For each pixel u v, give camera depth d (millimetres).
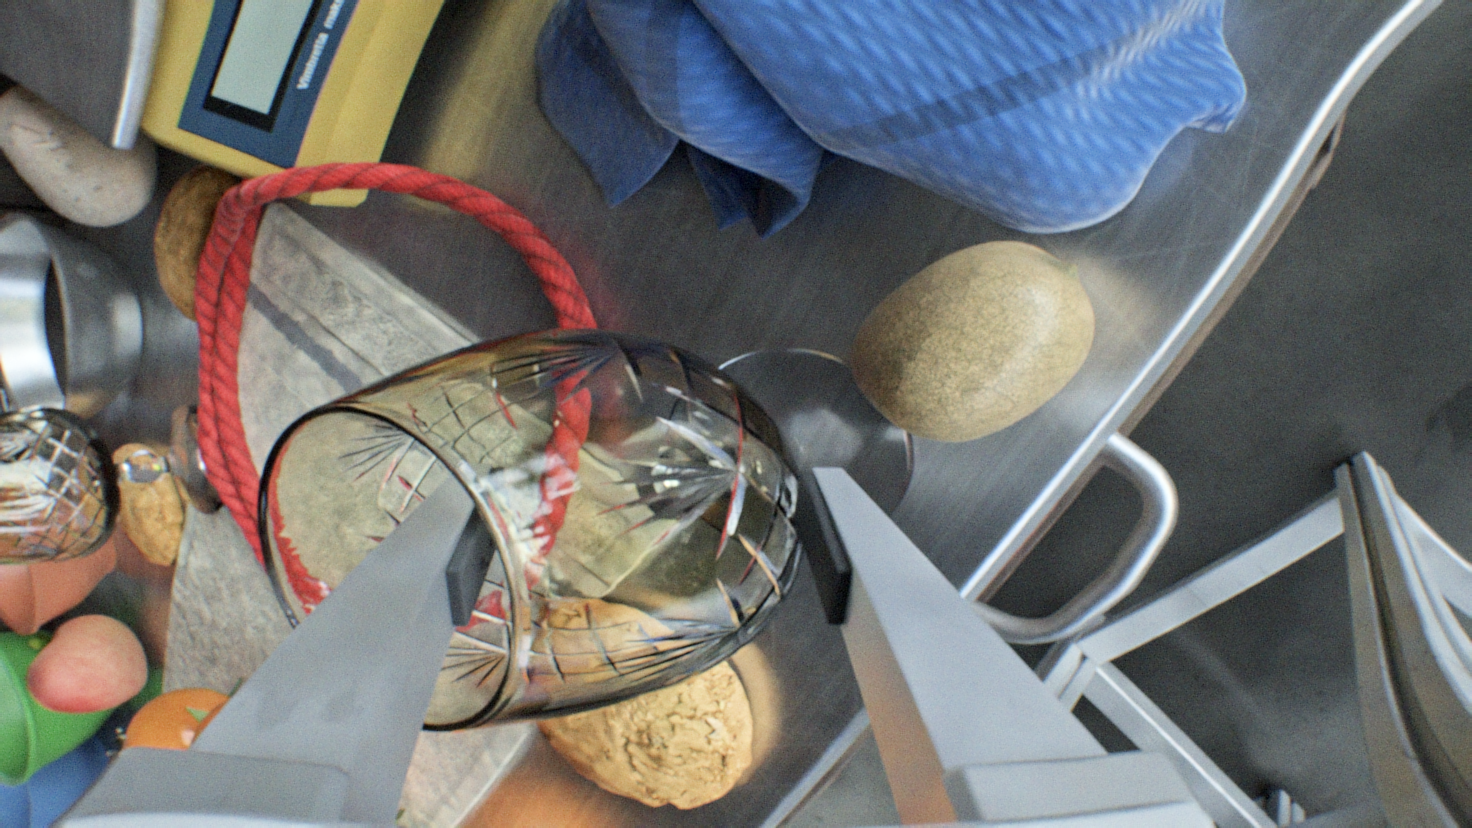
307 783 63
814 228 213
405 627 89
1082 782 67
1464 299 742
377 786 75
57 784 620
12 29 298
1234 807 813
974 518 205
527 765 316
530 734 311
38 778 613
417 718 91
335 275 316
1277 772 909
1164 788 66
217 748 68
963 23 140
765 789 256
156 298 416
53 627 681
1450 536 782
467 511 116
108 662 481
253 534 370
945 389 155
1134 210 174
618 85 214
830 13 142
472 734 323
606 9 161
